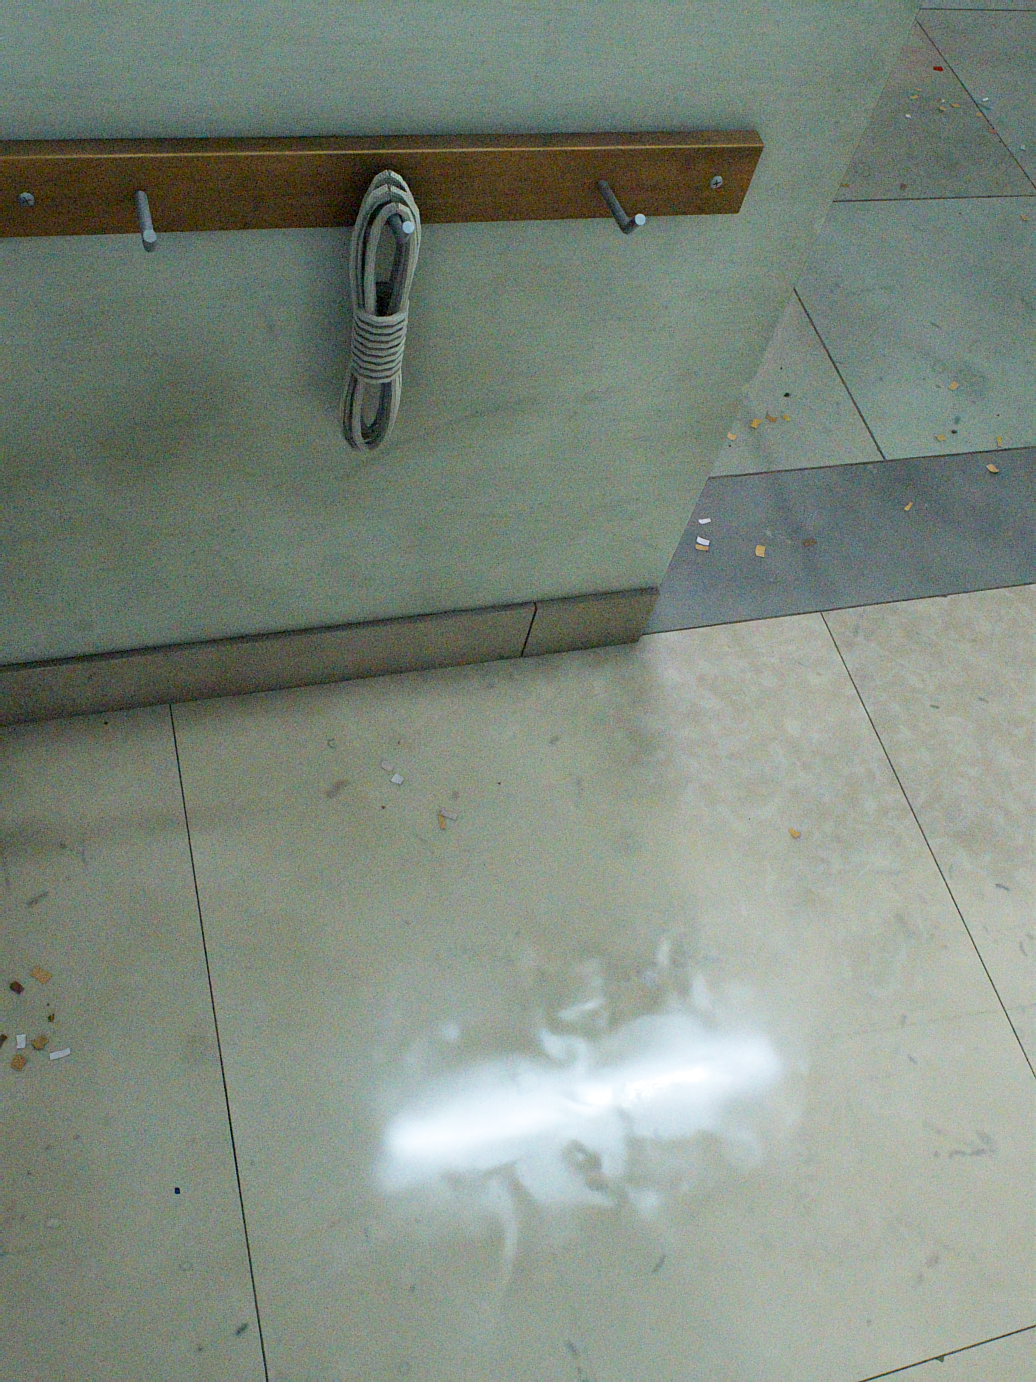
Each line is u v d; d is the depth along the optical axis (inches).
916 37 92.83
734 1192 45.94
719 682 58.21
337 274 36.20
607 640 57.78
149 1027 45.67
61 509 41.64
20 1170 42.46
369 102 31.79
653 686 57.48
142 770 51.07
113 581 45.56
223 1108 44.59
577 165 34.22
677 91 33.84
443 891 50.39
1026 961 53.02
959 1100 49.24
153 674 50.66
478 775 53.50
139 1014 45.86
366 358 36.08
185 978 46.84
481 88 32.26
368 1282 42.37
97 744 51.36
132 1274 41.34
